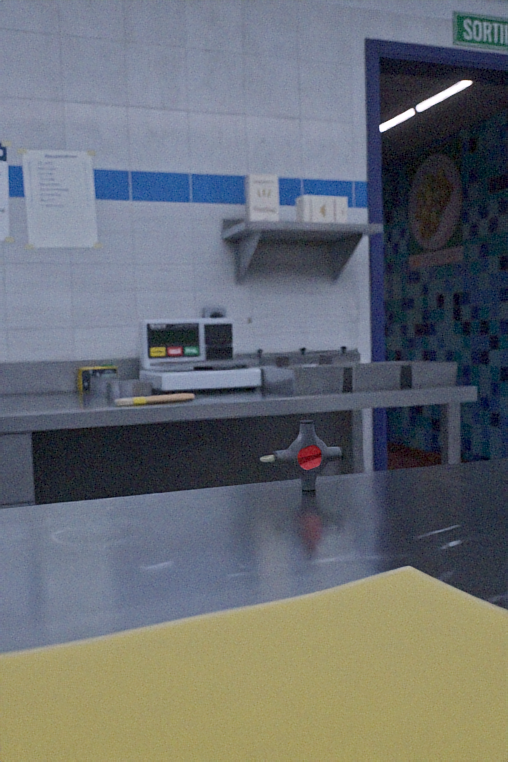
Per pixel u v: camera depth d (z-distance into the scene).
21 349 2.349
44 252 2.358
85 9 2.363
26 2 2.303
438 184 5.833
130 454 2.481
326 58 2.645
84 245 2.396
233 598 0.453
